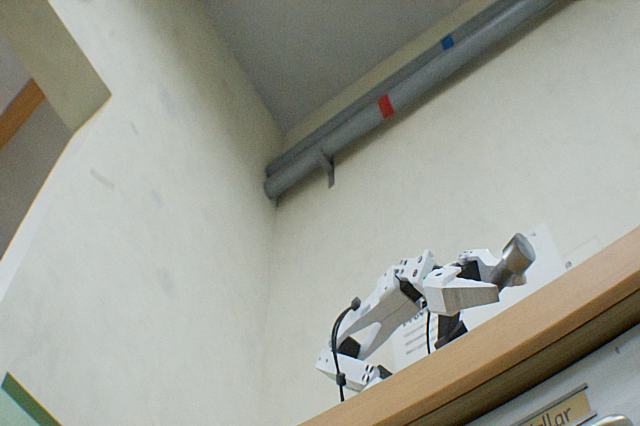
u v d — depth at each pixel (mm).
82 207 1346
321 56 2763
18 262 1107
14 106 2582
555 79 1834
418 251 1744
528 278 1399
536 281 1377
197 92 2215
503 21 2096
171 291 1566
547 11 2130
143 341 1372
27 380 998
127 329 1334
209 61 2444
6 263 1197
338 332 737
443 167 1930
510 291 1412
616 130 1510
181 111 2031
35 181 3074
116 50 1763
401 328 1578
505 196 1648
